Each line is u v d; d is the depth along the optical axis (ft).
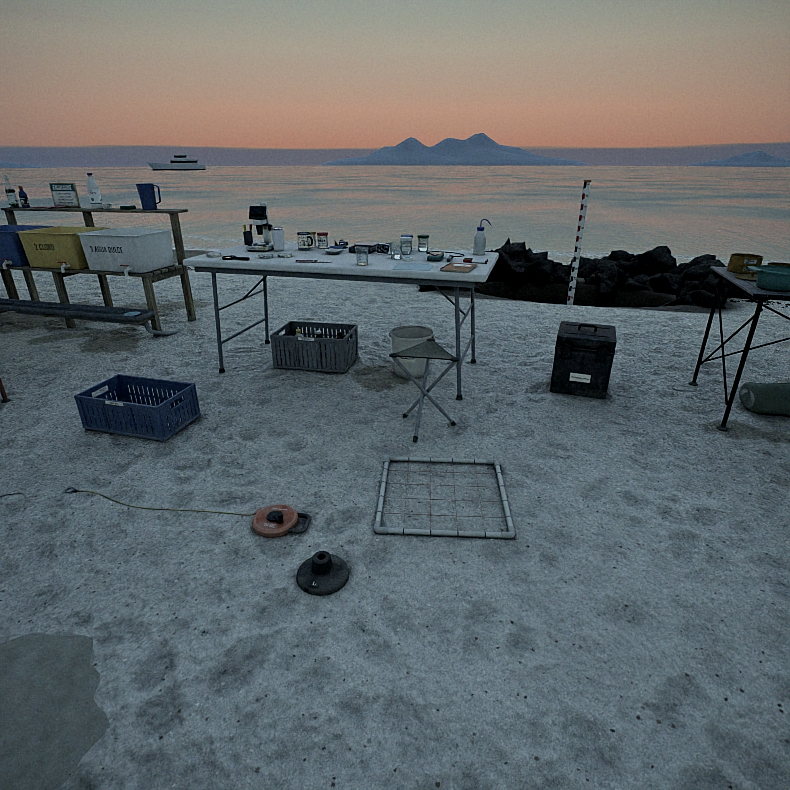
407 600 5.158
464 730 3.961
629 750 3.813
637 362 11.351
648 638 4.728
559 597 5.187
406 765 3.727
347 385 10.188
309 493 6.845
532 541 5.964
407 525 6.235
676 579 5.403
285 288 18.184
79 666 4.453
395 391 9.916
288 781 3.627
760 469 7.351
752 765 3.704
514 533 5.989
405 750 3.824
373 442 8.099
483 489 6.923
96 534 6.078
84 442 8.104
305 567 5.456
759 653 4.568
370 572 5.515
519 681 4.339
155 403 9.432
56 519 6.334
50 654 4.556
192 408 8.690
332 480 7.126
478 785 3.602
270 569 5.556
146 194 13.195
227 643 4.690
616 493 6.829
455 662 4.510
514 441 8.121
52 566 5.586
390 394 9.787
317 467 7.433
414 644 4.682
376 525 6.109
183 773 3.672
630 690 4.256
